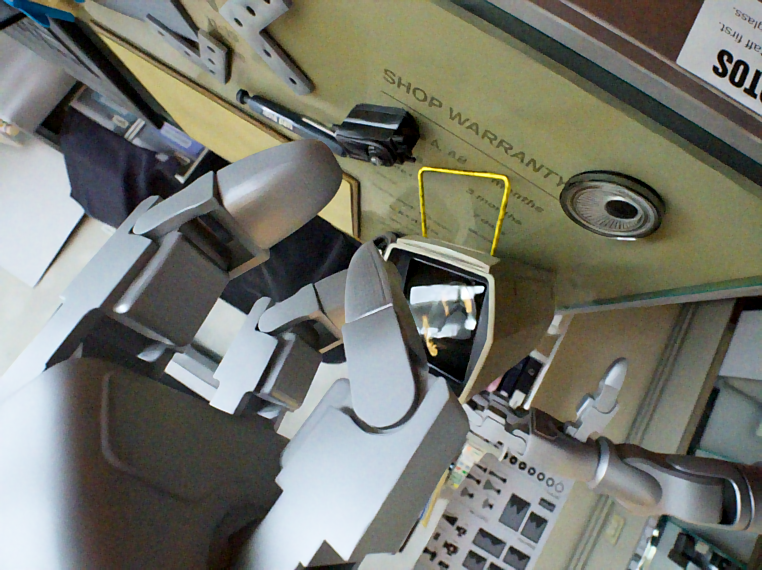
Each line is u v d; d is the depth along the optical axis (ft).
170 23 0.779
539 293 0.788
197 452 0.260
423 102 0.584
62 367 0.222
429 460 0.243
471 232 0.955
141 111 1.608
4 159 4.911
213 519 0.226
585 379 5.914
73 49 1.247
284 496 0.227
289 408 0.454
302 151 0.316
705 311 5.835
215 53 0.768
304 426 0.264
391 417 0.234
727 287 0.580
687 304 6.161
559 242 0.747
